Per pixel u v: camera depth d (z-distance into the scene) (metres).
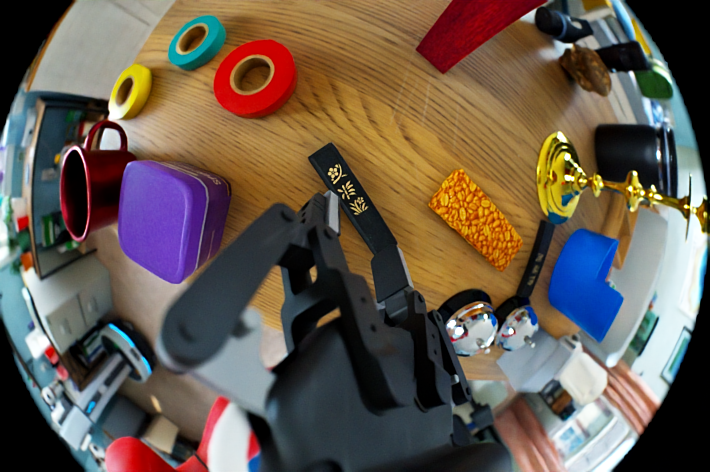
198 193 0.121
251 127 0.162
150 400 1.329
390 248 0.145
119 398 1.228
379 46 0.150
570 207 0.191
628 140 0.107
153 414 1.443
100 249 0.883
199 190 0.123
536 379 0.194
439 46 0.127
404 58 0.154
